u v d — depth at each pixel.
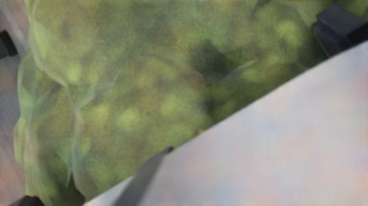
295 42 0.167
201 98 0.160
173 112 0.156
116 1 0.170
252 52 0.166
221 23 0.167
